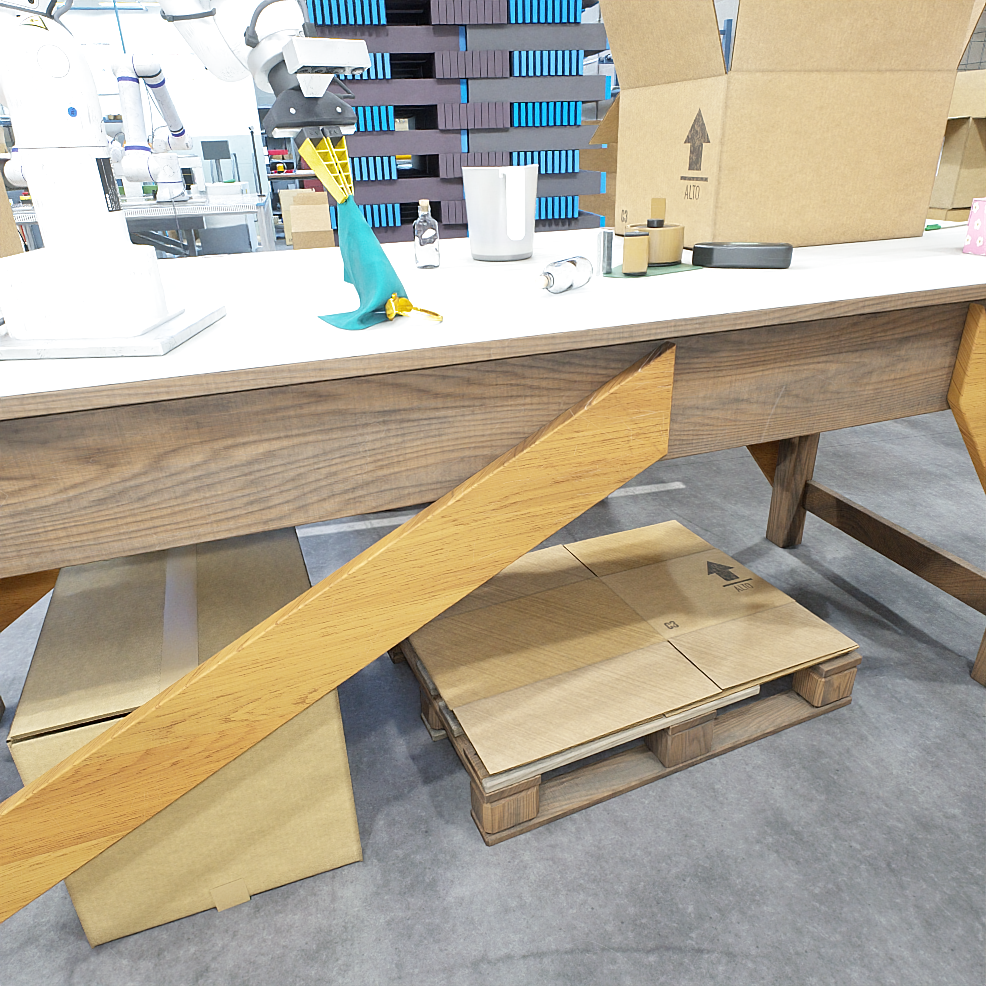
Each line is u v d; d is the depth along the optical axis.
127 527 0.743
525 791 1.201
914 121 1.258
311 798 1.103
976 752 1.370
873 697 1.511
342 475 0.799
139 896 1.064
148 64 4.704
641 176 1.383
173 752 0.839
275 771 1.060
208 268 1.260
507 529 0.871
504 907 1.120
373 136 1.922
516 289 0.998
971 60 4.721
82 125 0.705
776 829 1.231
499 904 1.125
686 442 0.938
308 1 1.768
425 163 2.362
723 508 2.295
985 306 1.019
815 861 1.175
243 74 0.827
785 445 1.971
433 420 0.809
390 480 0.820
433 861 1.195
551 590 1.618
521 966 1.039
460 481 0.851
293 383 0.702
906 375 1.021
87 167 0.717
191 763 0.853
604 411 0.852
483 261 1.241
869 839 1.209
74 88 0.690
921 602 1.809
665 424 0.888
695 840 1.217
